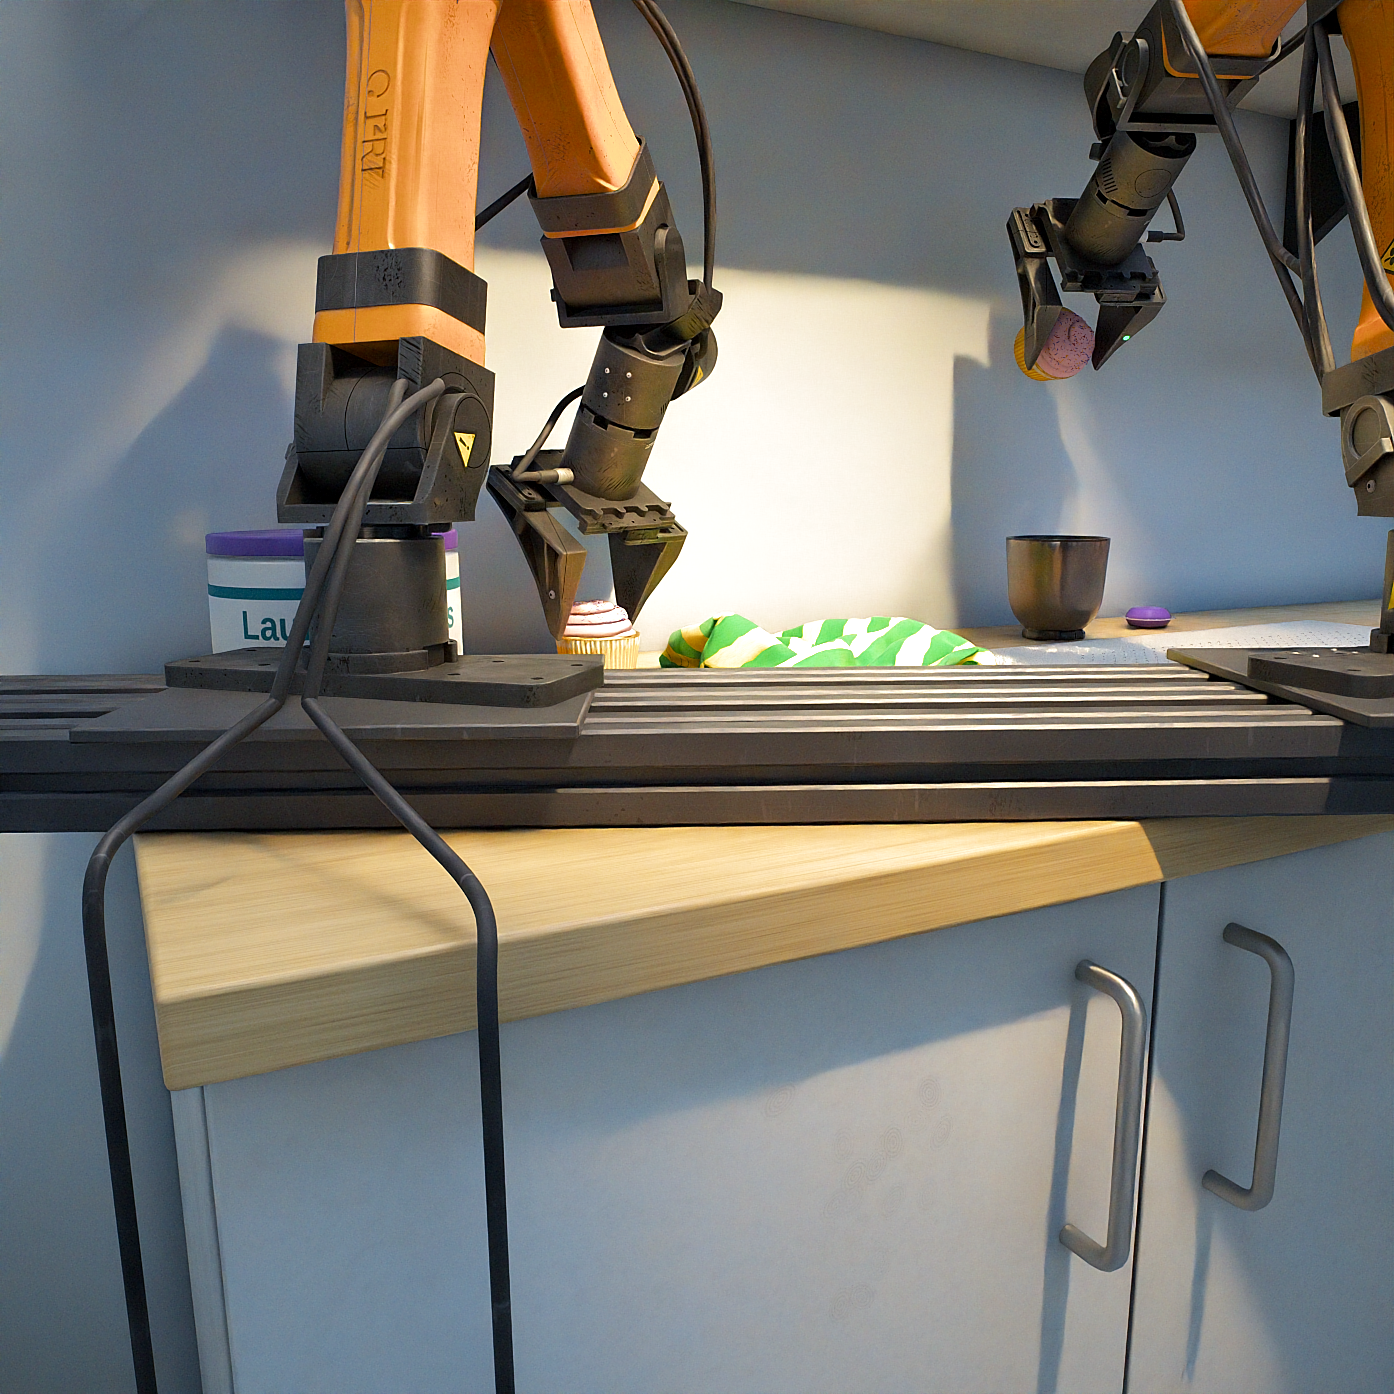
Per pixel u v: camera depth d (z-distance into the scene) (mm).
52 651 806
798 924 417
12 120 748
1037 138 1113
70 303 779
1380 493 550
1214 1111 572
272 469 853
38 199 762
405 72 519
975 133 1081
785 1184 458
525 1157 405
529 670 525
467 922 378
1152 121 834
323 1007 344
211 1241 396
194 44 788
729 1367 460
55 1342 876
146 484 817
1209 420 1272
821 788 481
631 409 780
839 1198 472
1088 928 512
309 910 389
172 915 385
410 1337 395
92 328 787
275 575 665
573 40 640
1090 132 1140
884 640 856
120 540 815
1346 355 1357
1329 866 584
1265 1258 612
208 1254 439
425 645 530
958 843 458
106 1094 361
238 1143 359
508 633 953
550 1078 404
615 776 485
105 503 807
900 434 1094
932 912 444
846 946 428
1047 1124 520
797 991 446
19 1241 854
